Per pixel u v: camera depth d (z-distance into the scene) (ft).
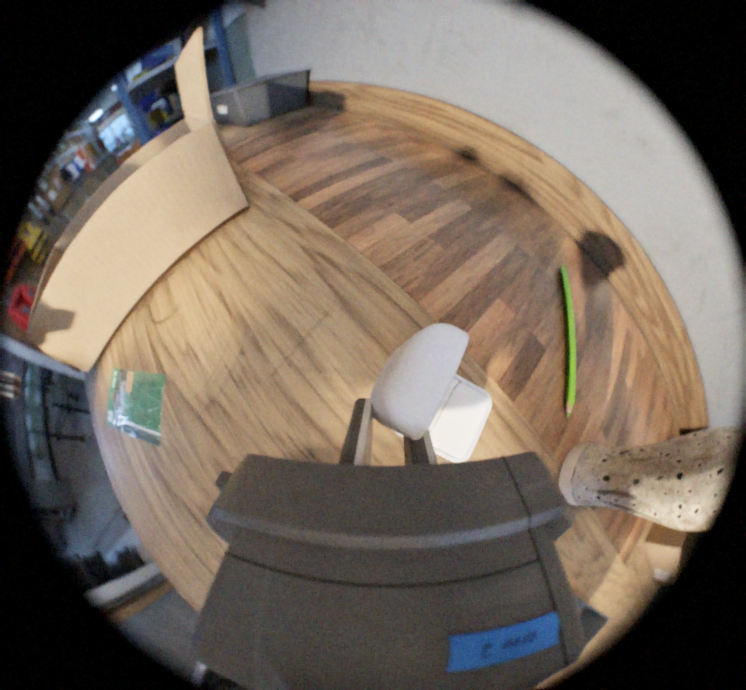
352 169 0.765
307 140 0.878
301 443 0.465
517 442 0.480
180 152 0.313
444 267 0.617
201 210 0.507
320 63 0.744
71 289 0.238
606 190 0.459
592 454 0.378
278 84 0.818
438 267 0.615
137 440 0.415
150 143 0.390
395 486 0.167
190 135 0.294
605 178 0.424
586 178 0.504
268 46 0.608
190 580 0.292
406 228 0.658
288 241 0.628
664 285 0.415
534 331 0.573
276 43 0.570
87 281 0.287
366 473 0.182
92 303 0.336
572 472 0.404
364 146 0.849
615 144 0.268
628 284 0.609
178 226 0.479
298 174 0.751
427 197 0.720
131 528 1.673
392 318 0.562
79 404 2.573
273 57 0.750
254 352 0.521
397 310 0.570
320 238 0.634
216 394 0.483
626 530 0.342
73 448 2.106
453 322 0.565
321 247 0.623
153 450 0.416
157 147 0.440
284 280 0.584
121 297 0.435
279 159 0.804
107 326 0.427
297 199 0.692
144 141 1.039
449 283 0.601
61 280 0.189
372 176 0.750
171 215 0.434
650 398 0.524
